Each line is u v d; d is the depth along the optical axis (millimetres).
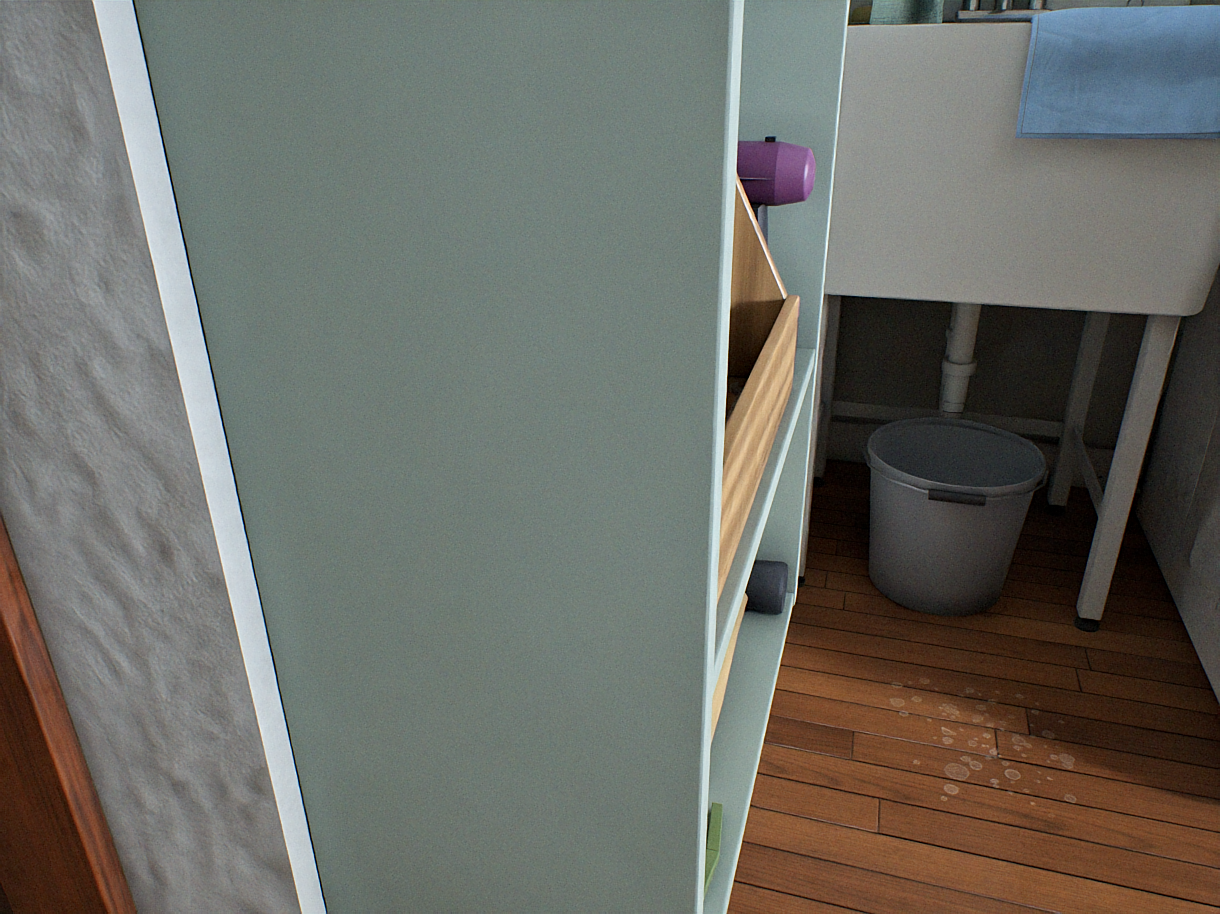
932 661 1378
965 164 1177
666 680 433
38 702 530
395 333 397
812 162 776
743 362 802
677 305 354
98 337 422
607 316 365
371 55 349
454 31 336
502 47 333
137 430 439
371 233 380
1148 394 1269
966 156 1172
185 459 438
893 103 1168
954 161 1179
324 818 556
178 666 505
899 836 1083
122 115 371
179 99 381
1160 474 1593
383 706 499
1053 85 1090
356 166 370
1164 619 1468
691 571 404
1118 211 1151
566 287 365
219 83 372
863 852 1063
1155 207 1137
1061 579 1575
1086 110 1090
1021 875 1031
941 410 1619
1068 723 1253
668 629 421
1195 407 1456
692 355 361
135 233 391
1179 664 1364
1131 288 1189
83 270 408
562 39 326
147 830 583
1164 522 1542
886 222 1239
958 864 1046
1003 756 1198
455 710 484
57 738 546
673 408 373
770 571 973
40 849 595
